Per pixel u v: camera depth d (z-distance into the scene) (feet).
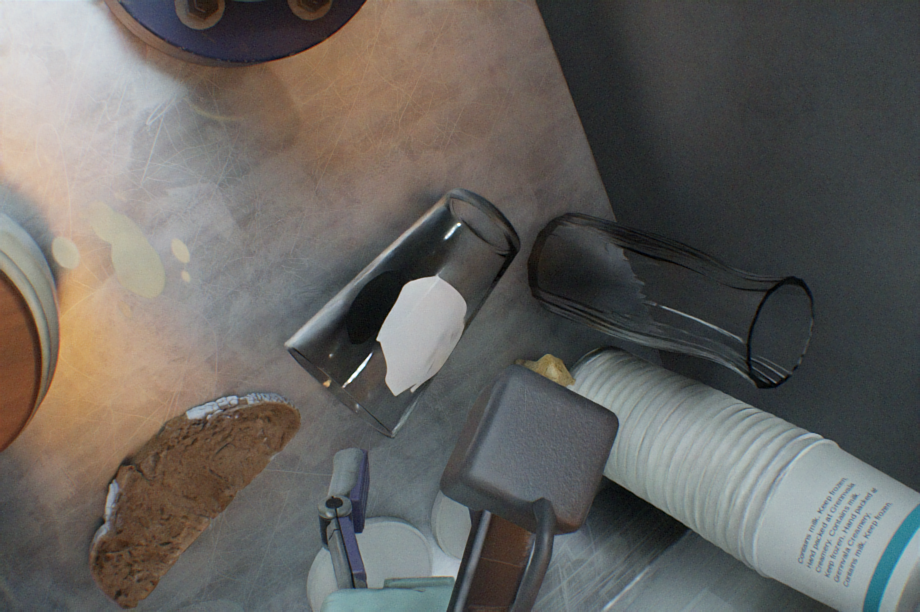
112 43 1.180
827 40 1.182
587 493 0.398
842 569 1.205
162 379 1.386
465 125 1.595
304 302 1.506
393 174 1.537
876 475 1.287
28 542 1.307
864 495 1.241
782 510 1.325
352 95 1.444
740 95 1.444
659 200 1.903
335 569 0.704
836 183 1.362
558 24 1.798
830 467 1.325
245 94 1.333
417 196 1.579
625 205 2.050
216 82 1.298
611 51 1.698
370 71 1.450
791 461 1.364
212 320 1.412
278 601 1.652
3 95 1.104
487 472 0.389
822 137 1.325
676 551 1.873
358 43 1.421
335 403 1.602
